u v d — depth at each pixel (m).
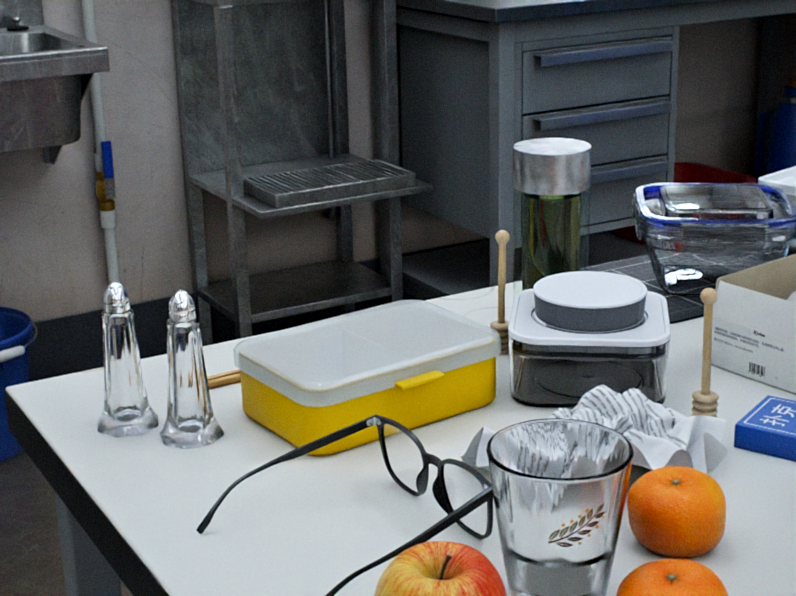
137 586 0.885
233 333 3.338
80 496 0.979
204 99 3.125
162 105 3.100
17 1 2.866
